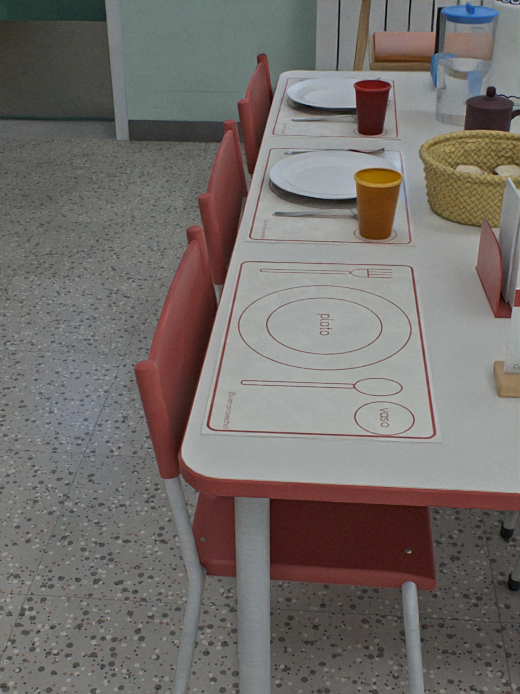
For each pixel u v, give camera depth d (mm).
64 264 2777
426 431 1044
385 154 1814
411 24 3307
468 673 1499
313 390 1115
